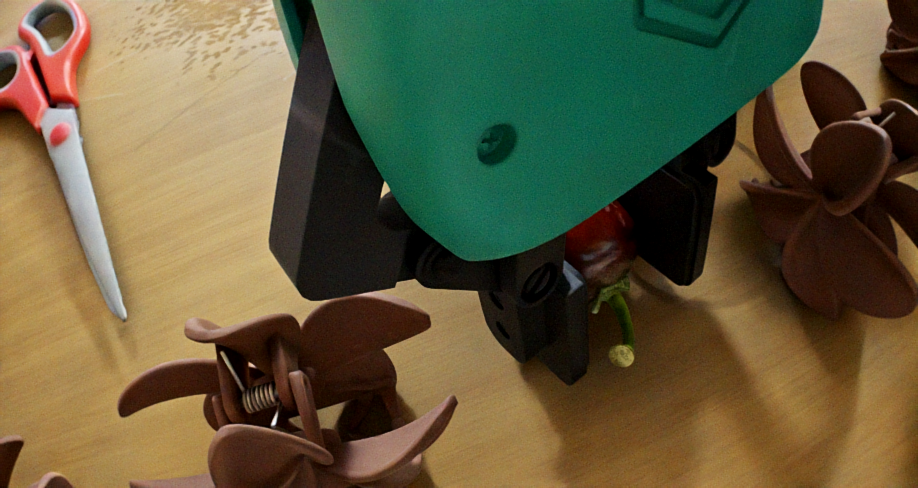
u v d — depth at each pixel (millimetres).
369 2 59
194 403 171
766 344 171
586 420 165
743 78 97
